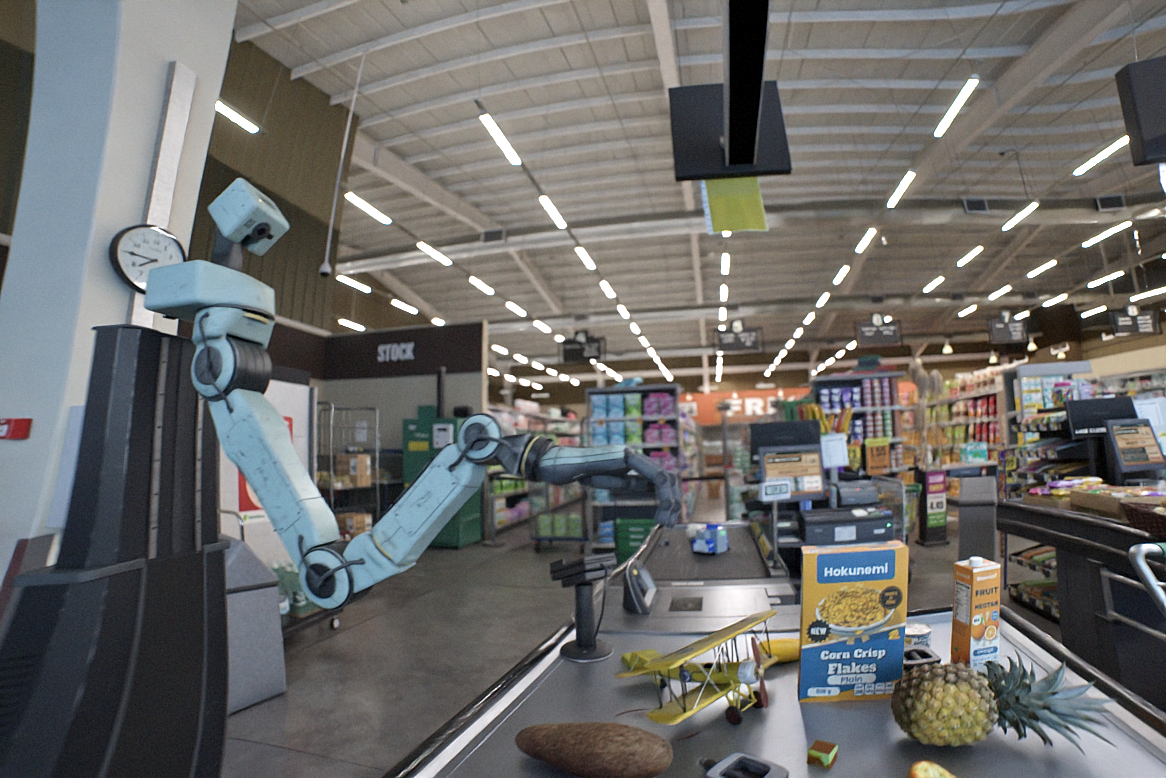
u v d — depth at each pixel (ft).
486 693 2.687
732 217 6.563
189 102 7.325
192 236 17.456
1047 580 9.650
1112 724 2.078
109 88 6.448
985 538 12.708
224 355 2.366
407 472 21.619
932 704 1.924
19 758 1.951
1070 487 6.942
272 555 10.900
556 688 3.012
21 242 6.290
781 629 3.848
